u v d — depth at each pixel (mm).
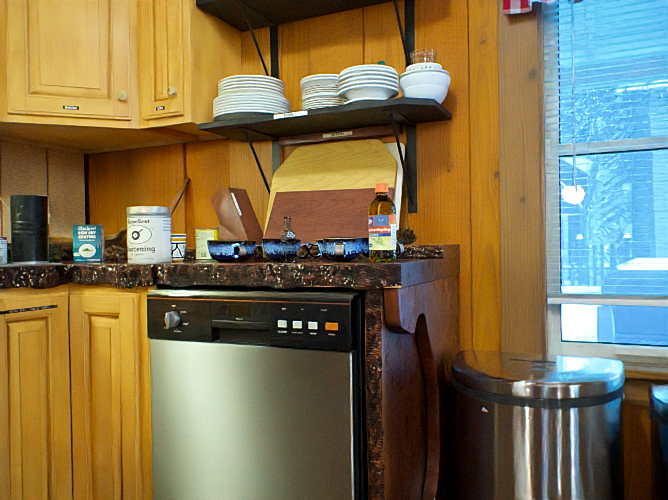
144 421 1600
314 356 1327
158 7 1919
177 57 1887
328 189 1931
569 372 1385
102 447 1644
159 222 1666
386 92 1717
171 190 2320
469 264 1819
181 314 1481
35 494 1585
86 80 1910
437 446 1597
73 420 1689
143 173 2404
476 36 1815
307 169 1991
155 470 1535
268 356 1379
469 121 1818
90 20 1914
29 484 1568
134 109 1981
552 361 1511
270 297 1368
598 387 1334
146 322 1590
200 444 1470
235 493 1427
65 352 1677
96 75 1921
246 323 1397
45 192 2338
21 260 1649
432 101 1637
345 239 1406
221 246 1545
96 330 1645
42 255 1680
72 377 1688
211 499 1459
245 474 1413
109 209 2488
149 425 1592
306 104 1858
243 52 2163
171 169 2318
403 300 1310
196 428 1475
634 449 1647
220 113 1875
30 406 1573
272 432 1378
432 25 1855
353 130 1942
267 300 1371
